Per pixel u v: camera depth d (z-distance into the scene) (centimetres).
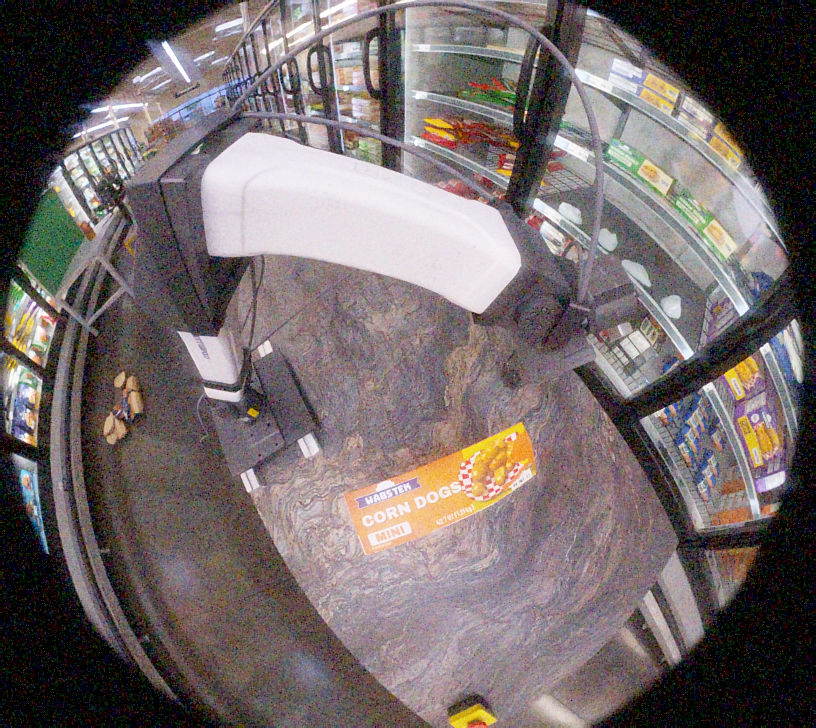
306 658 72.1
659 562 31.6
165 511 99.1
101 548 73.6
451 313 59.8
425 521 27.2
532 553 37.7
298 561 37.2
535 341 19.9
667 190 40.5
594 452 45.5
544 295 15.8
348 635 31.1
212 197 8.2
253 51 123.4
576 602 31.7
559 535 38.7
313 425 44.8
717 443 63.0
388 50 55.9
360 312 59.7
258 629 77.0
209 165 7.3
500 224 14.6
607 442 46.2
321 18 53.2
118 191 118.1
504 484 29.0
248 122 9.4
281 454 45.8
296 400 46.8
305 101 132.3
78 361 119.5
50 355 87.6
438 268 14.8
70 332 118.6
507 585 35.3
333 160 10.6
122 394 128.9
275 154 9.2
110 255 201.6
